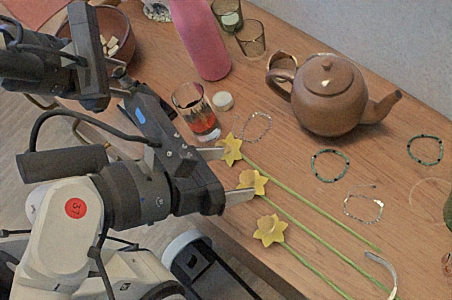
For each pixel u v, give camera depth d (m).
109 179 0.442
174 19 0.619
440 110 0.749
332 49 0.782
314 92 0.622
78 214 0.404
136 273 0.770
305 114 0.653
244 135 0.737
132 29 0.796
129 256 0.806
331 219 0.697
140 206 0.471
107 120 0.746
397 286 0.678
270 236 0.673
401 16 0.608
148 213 0.487
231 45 0.784
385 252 0.690
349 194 0.712
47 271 0.391
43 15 0.797
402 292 0.676
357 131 0.740
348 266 0.685
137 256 0.826
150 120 0.438
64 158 0.414
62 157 0.412
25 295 0.400
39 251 0.380
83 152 0.429
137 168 0.468
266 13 0.803
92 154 0.436
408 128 0.742
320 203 0.708
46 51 0.430
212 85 0.762
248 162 0.720
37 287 0.401
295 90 0.640
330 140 0.735
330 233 0.697
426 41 0.622
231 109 0.750
